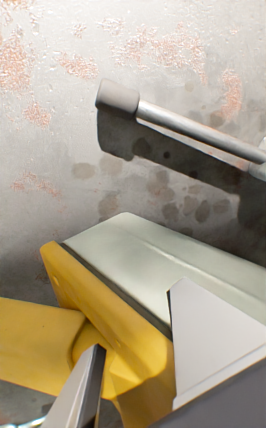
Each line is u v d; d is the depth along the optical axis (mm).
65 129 133
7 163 134
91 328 102
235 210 180
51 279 129
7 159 133
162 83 135
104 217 159
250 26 133
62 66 122
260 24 134
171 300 72
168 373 60
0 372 114
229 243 191
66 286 105
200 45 132
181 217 172
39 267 163
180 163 156
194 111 145
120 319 76
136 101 120
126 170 150
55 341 95
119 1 117
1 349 103
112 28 120
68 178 144
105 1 116
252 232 192
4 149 131
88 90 128
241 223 186
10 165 135
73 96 128
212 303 57
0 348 103
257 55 140
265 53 141
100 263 106
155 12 121
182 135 149
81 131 135
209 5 125
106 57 124
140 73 130
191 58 133
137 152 147
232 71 140
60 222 154
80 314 105
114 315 78
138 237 122
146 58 128
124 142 143
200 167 160
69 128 134
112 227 135
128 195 157
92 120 134
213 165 161
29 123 129
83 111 132
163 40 127
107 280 95
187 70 135
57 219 153
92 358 82
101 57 124
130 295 87
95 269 103
